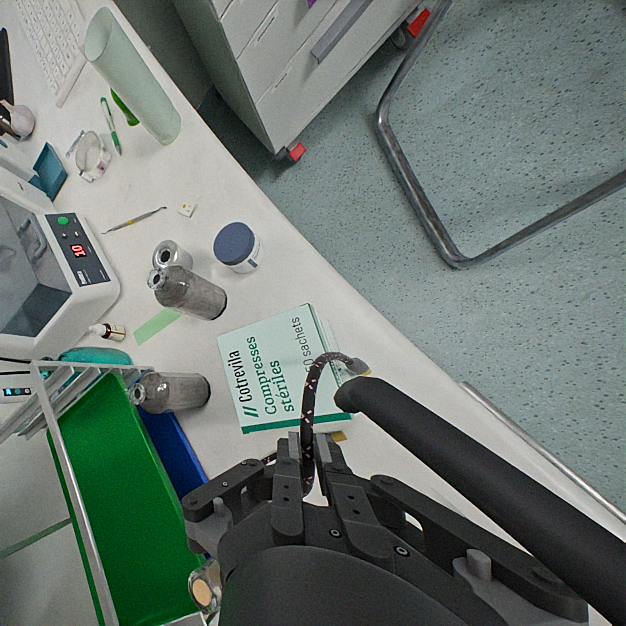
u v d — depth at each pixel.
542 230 0.816
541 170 0.955
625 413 0.860
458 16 1.085
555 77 0.966
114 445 0.455
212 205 0.504
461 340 0.997
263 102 0.987
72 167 0.722
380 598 0.090
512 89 1.003
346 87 1.227
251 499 0.191
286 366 0.315
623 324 0.869
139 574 0.414
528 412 0.928
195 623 0.321
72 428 0.513
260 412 0.327
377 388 0.055
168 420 0.508
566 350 0.905
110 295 0.585
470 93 1.046
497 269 0.974
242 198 0.475
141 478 0.422
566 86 0.954
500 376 0.955
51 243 0.601
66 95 0.737
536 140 0.967
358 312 0.381
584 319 0.895
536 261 0.941
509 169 0.985
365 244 1.141
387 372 0.363
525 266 0.949
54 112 0.768
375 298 1.112
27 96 0.836
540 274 0.935
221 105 1.515
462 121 1.047
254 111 1.023
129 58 0.446
